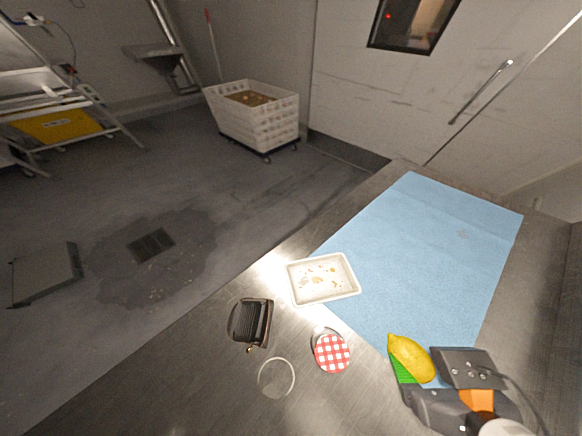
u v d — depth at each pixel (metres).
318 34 1.365
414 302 0.474
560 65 0.861
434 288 0.497
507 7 0.808
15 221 1.593
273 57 1.825
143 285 1.258
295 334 0.429
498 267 0.539
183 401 0.357
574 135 0.986
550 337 0.431
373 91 1.414
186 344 0.415
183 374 0.382
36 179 1.949
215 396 0.362
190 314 0.454
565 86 0.893
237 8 1.684
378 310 0.461
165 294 1.222
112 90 2.491
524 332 0.437
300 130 2.377
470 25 0.905
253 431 0.333
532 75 0.931
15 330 1.084
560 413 0.333
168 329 0.433
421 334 0.429
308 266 0.530
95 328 1.095
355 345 0.417
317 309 0.464
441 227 0.629
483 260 0.552
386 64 1.236
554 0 0.733
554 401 0.350
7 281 1.265
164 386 0.370
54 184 1.902
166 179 1.972
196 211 1.688
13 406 0.886
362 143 1.838
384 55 1.208
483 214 0.669
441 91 1.159
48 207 1.700
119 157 2.223
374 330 0.434
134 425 0.337
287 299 0.478
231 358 0.400
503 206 0.700
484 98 1.060
